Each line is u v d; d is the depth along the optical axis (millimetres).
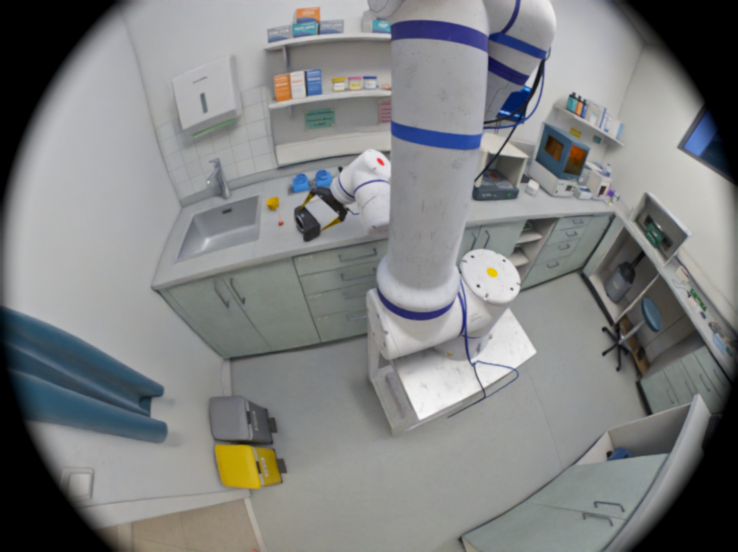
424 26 141
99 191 410
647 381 979
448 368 683
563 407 1223
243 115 902
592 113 1000
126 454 312
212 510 757
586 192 1246
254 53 663
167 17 316
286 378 1457
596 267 1728
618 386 1194
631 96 849
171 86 591
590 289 1885
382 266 467
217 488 682
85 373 268
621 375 1250
